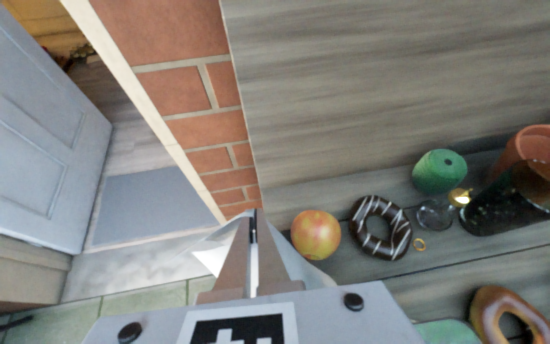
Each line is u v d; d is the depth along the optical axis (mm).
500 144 508
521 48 298
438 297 381
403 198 472
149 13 222
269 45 237
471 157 519
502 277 394
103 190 1459
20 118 1061
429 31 256
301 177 473
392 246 391
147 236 1308
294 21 222
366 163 473
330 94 305
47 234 1094
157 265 1228
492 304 343
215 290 99
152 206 1403
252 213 179
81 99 1461
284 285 99
